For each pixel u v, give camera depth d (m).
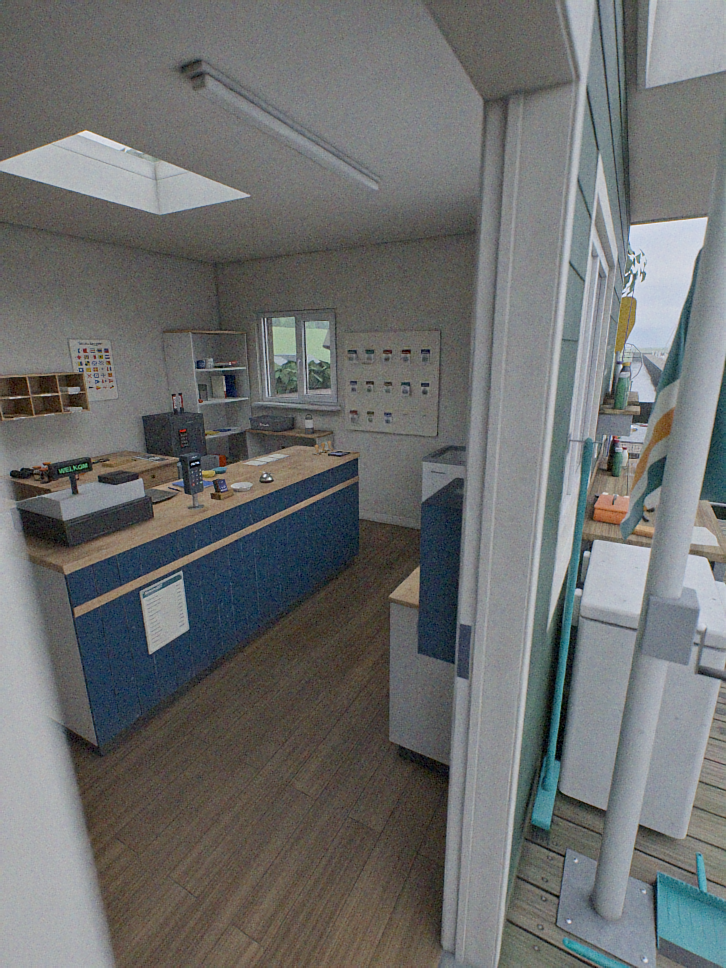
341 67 1.527
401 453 4.470
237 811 1.791
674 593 1.144
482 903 1.262
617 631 1.564
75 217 3.215
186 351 4.444
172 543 2.174
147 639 2.110
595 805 1.753
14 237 3.385
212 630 2.471
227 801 1.831
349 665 2.612
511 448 0.938
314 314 4.587
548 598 1.358
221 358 5.206
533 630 1.137
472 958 1.329
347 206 3.017
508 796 1.148
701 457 1.056
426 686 1.857
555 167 0.792
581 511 1.327
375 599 3.298
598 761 1.705
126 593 1.995
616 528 2.245
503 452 0.948
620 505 2.334
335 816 1.769
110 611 1.940
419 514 4.533
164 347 4.571
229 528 2.489
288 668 2.592
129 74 1.556
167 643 2.220
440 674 1.812
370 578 3.600
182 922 1.445
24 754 0.123
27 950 0.130
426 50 1.444
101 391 4.074
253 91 1.665
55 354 3.721
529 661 1.159
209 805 1.816
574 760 1.750
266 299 4.784
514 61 0.700
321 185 2.626
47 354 3.670
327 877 1.565
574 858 1.608
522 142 0.806
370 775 1.938
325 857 1.626
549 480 1.073
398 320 4.171
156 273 4.405
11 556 0.122
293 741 2.109
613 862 1.385
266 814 1.779
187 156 2.218
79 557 1.810
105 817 1.772
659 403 1.145
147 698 2.157
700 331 1.000
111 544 1.929
